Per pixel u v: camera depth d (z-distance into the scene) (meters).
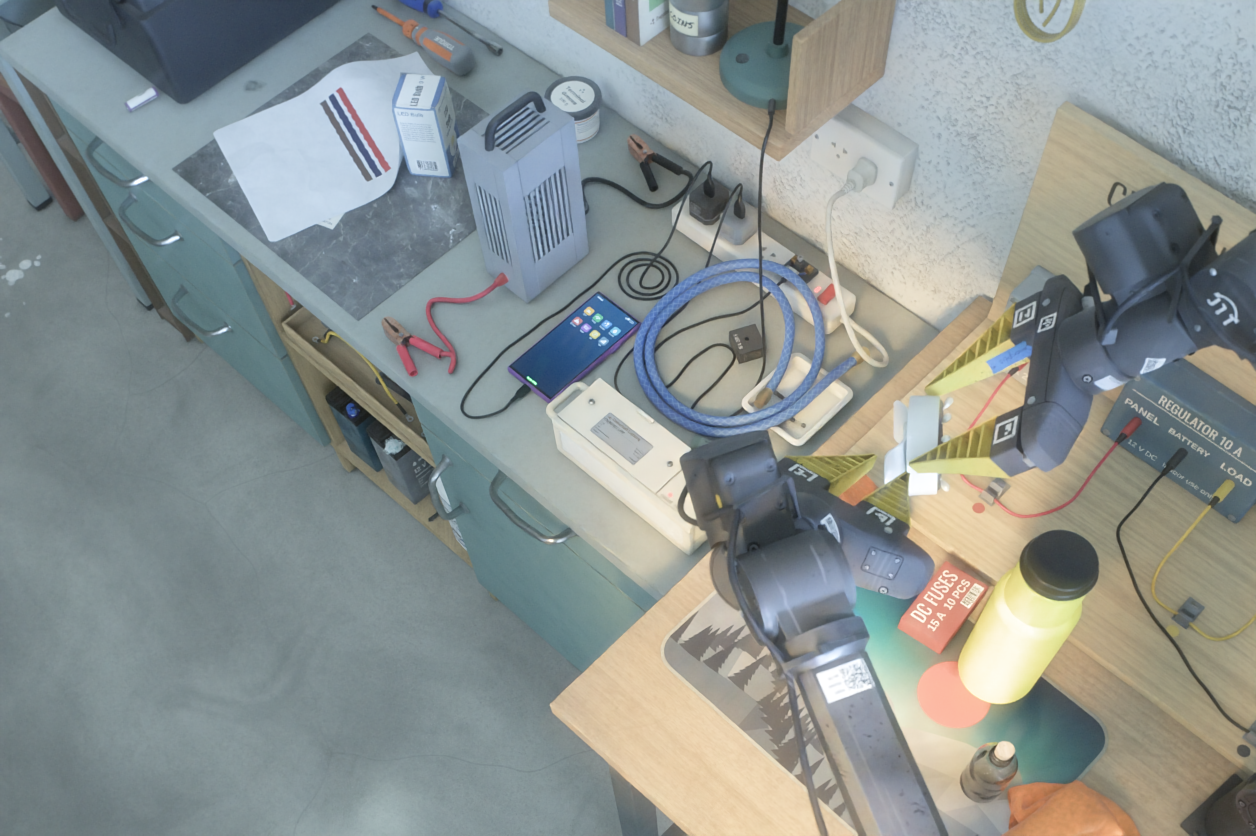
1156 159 1.035
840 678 0.661
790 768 1.134
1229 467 1.162
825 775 1.130
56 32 1.728
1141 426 1.210
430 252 1.528
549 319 1.482
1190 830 1.097
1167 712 1.145
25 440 2.338
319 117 1.627
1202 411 1.140
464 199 1.562
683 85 1.208
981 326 1.321
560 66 1.641
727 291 1.492
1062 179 1.116
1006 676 1.079
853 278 1.494
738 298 1.487
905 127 1.268
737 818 1.117
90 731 2.088
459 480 1.702
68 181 2.141
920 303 1.455
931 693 1.160
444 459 1.663
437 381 1.449
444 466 1.664
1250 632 1.166
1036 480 1.241
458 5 1.710
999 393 1.285
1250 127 0.980
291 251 1.535
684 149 1.575
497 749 2.054
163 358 2.408
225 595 2.188
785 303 1.413
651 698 1.168
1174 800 1.114
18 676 2.134
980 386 1.290
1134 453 1.245
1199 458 1.183
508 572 1.877
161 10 1.519
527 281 1.458
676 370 1.446
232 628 2.161
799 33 1.079
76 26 1.731
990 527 1.220
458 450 1.601
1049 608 0.964
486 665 2.118
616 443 1.331
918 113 1.240
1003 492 1.234
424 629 2.150
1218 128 1.003
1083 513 1.224
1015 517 1.224
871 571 0.798
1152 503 1.226
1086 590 0.948
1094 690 1.159
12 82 1.917
